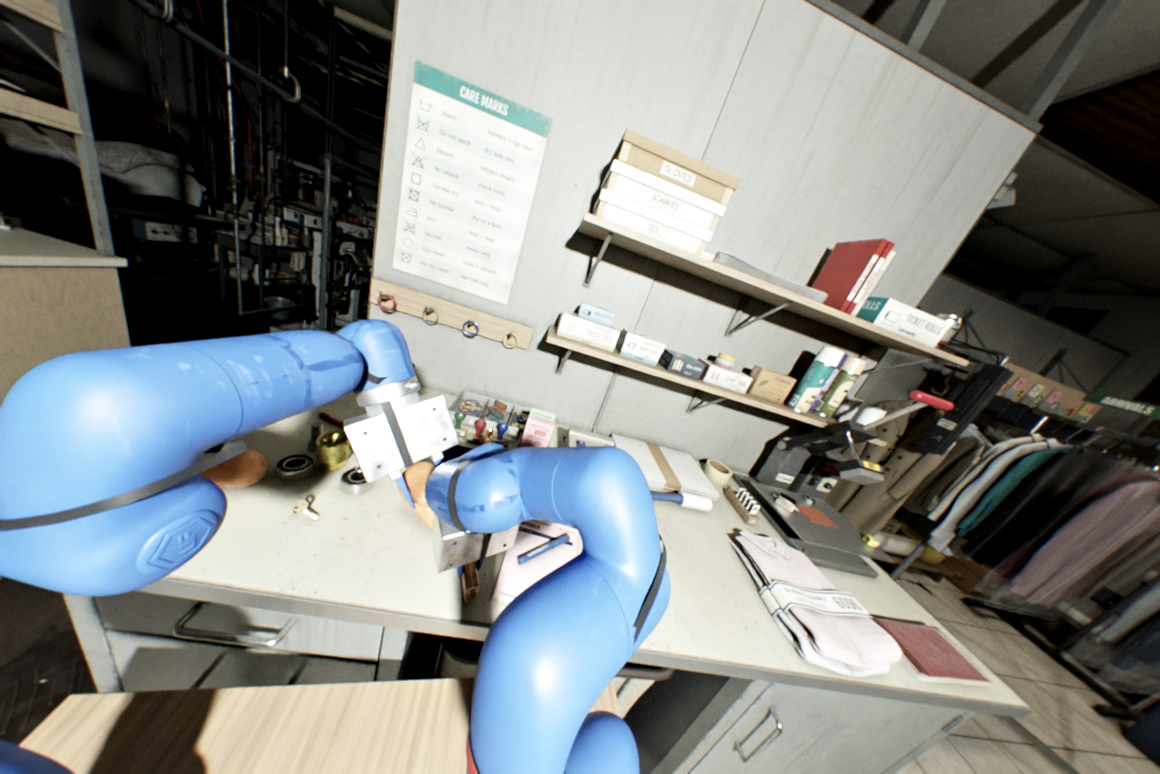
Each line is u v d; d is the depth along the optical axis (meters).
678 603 0.634
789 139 0.902
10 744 0.209
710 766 0.767
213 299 3.199
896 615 0.815
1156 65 1.082
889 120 0.897
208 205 3.381
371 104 4.457
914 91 0.875
